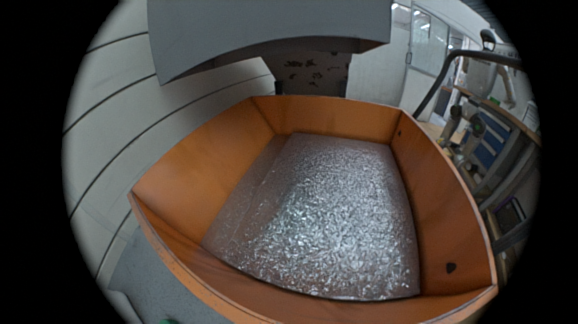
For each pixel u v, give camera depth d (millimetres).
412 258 191
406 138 399
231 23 91
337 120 563
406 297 141
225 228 311
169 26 80
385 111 469
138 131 183
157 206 196
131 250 97
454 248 106
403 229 248
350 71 1900
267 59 551
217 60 300
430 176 246
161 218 196
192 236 254
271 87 907
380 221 262
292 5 74
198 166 331
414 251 206
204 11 75
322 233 253
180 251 109
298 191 344
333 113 547
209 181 353
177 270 71
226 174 414
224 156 422
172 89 262
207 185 344
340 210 296
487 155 364
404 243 216
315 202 316
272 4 75
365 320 65
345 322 64
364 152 465
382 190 330
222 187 389
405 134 407
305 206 310
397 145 470
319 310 101
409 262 183
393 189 344
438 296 72
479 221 75
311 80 704
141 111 180
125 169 151
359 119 530
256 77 717
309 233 257
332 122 576
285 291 182
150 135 225
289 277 202
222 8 76
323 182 366
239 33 100
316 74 639
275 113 619
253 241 252
